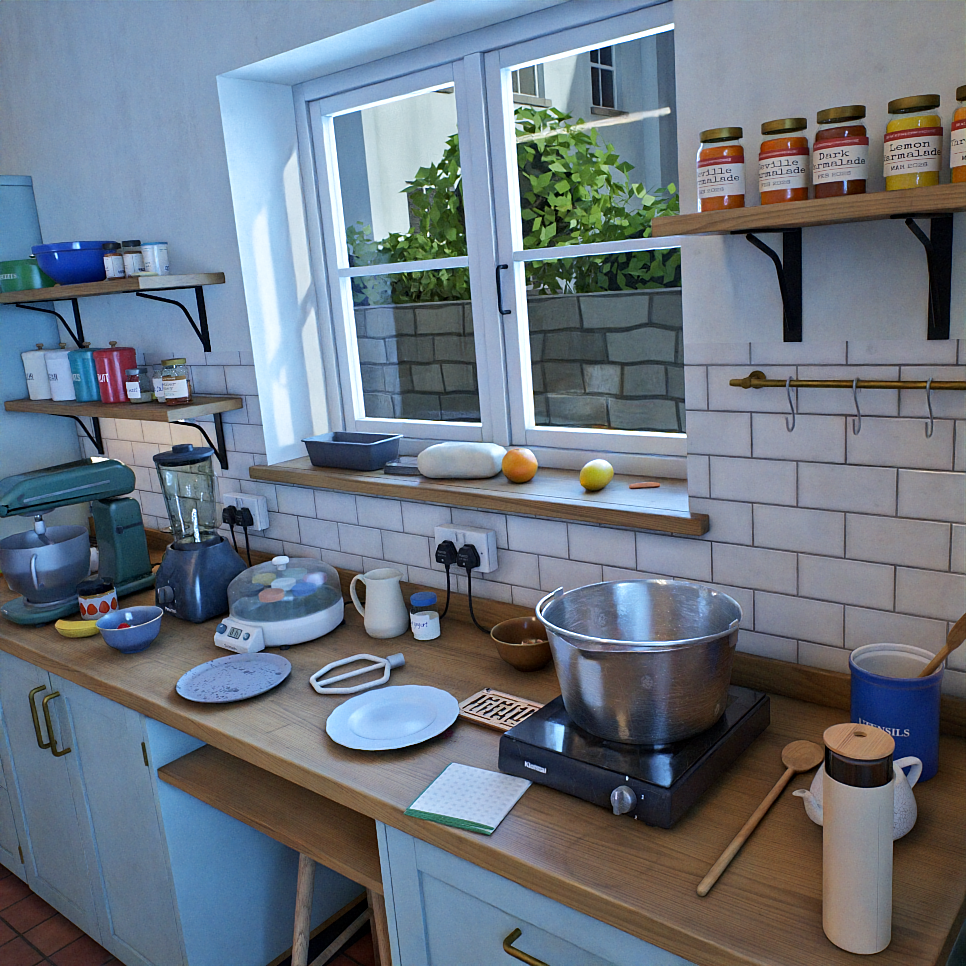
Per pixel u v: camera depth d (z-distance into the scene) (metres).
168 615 2.213
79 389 2.585
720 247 1.474
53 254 2.412
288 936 2.156
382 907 1.735
